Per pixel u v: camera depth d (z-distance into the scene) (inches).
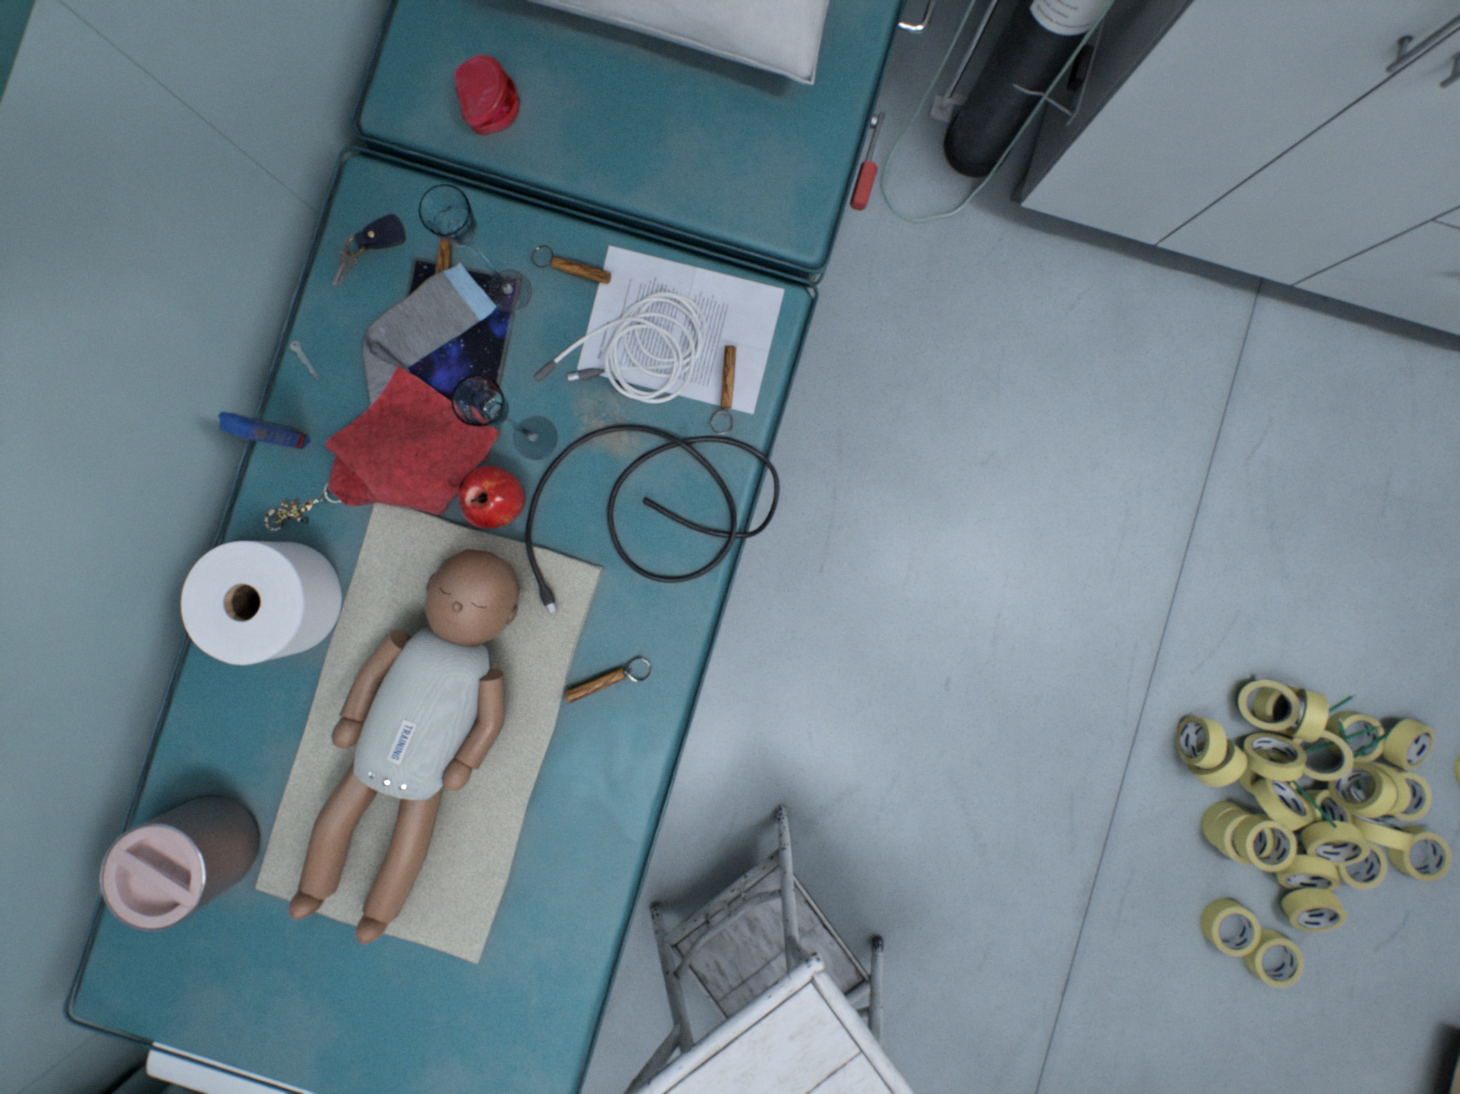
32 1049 34.84
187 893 30.47
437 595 30.49
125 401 29.41
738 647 61.90
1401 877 60.86
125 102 25.84
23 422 25.61
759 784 61.46
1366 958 60.64
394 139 35.94
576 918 34.09
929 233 63.10
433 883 33.80
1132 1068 60.43
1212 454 62.25
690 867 61.25
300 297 35.94
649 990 60.90
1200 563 61.92
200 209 30.24
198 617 31.38
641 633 34.56
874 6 35.61
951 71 63.61
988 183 63.23
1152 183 51.58
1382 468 62.12
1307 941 60.72
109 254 26.91
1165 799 61.21
